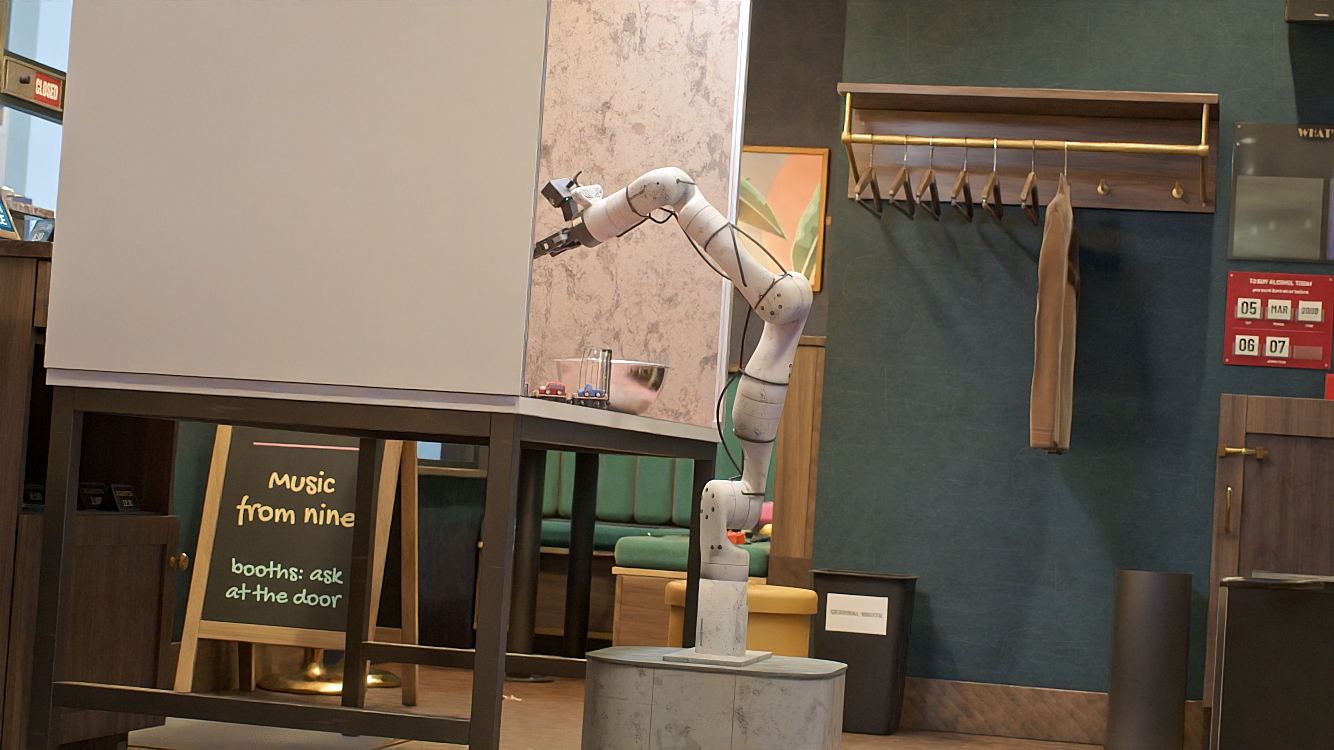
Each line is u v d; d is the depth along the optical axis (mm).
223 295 4254
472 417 4158
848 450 7029
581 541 8323
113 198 4311
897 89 6750
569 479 9281
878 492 7004
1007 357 6945
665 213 5714
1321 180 6778
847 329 7049
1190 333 6837
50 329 4324
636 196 4788
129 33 4322
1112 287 6891
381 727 4164
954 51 7025
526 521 7704
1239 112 6841
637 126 5740
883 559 6990
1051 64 6963
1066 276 6490
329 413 4216
